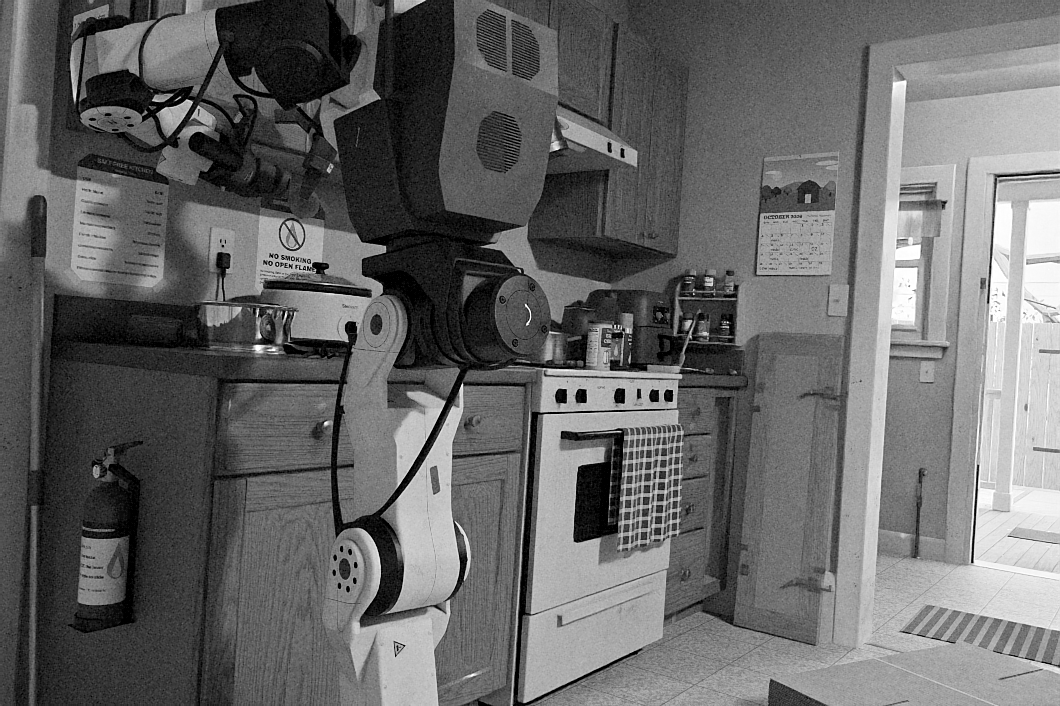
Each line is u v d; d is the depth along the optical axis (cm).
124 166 200.1
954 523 458.5
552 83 126.8
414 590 125.7
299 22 112.6
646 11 367.9
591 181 308.0
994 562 467.3
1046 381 788.5
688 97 354.7
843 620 308.8
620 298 330.4
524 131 124.3
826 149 320.9
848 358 313.2
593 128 282.2
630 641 266.6
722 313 342.3
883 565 442.0
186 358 159.0
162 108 125.4
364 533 125.1
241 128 158.6
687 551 303.3
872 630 328.7
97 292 196.7
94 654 173.7
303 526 168.3
